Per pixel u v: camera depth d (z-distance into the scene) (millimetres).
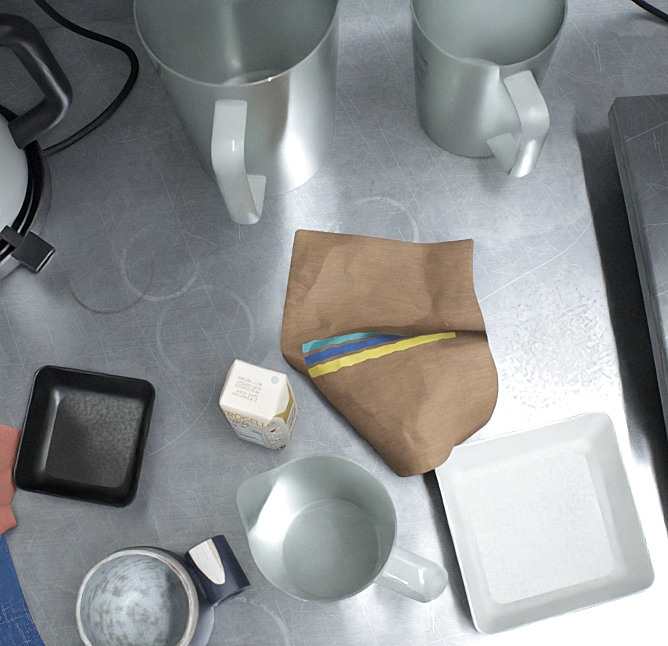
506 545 823
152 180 928
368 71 951
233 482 848
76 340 888
